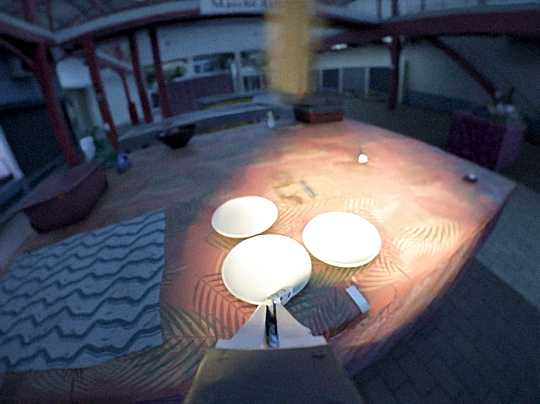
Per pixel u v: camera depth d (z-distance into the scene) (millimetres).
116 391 198
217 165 885
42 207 496
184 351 262
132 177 894
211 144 1195
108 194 763
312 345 90
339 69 14253
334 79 15234
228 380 67
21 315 269
